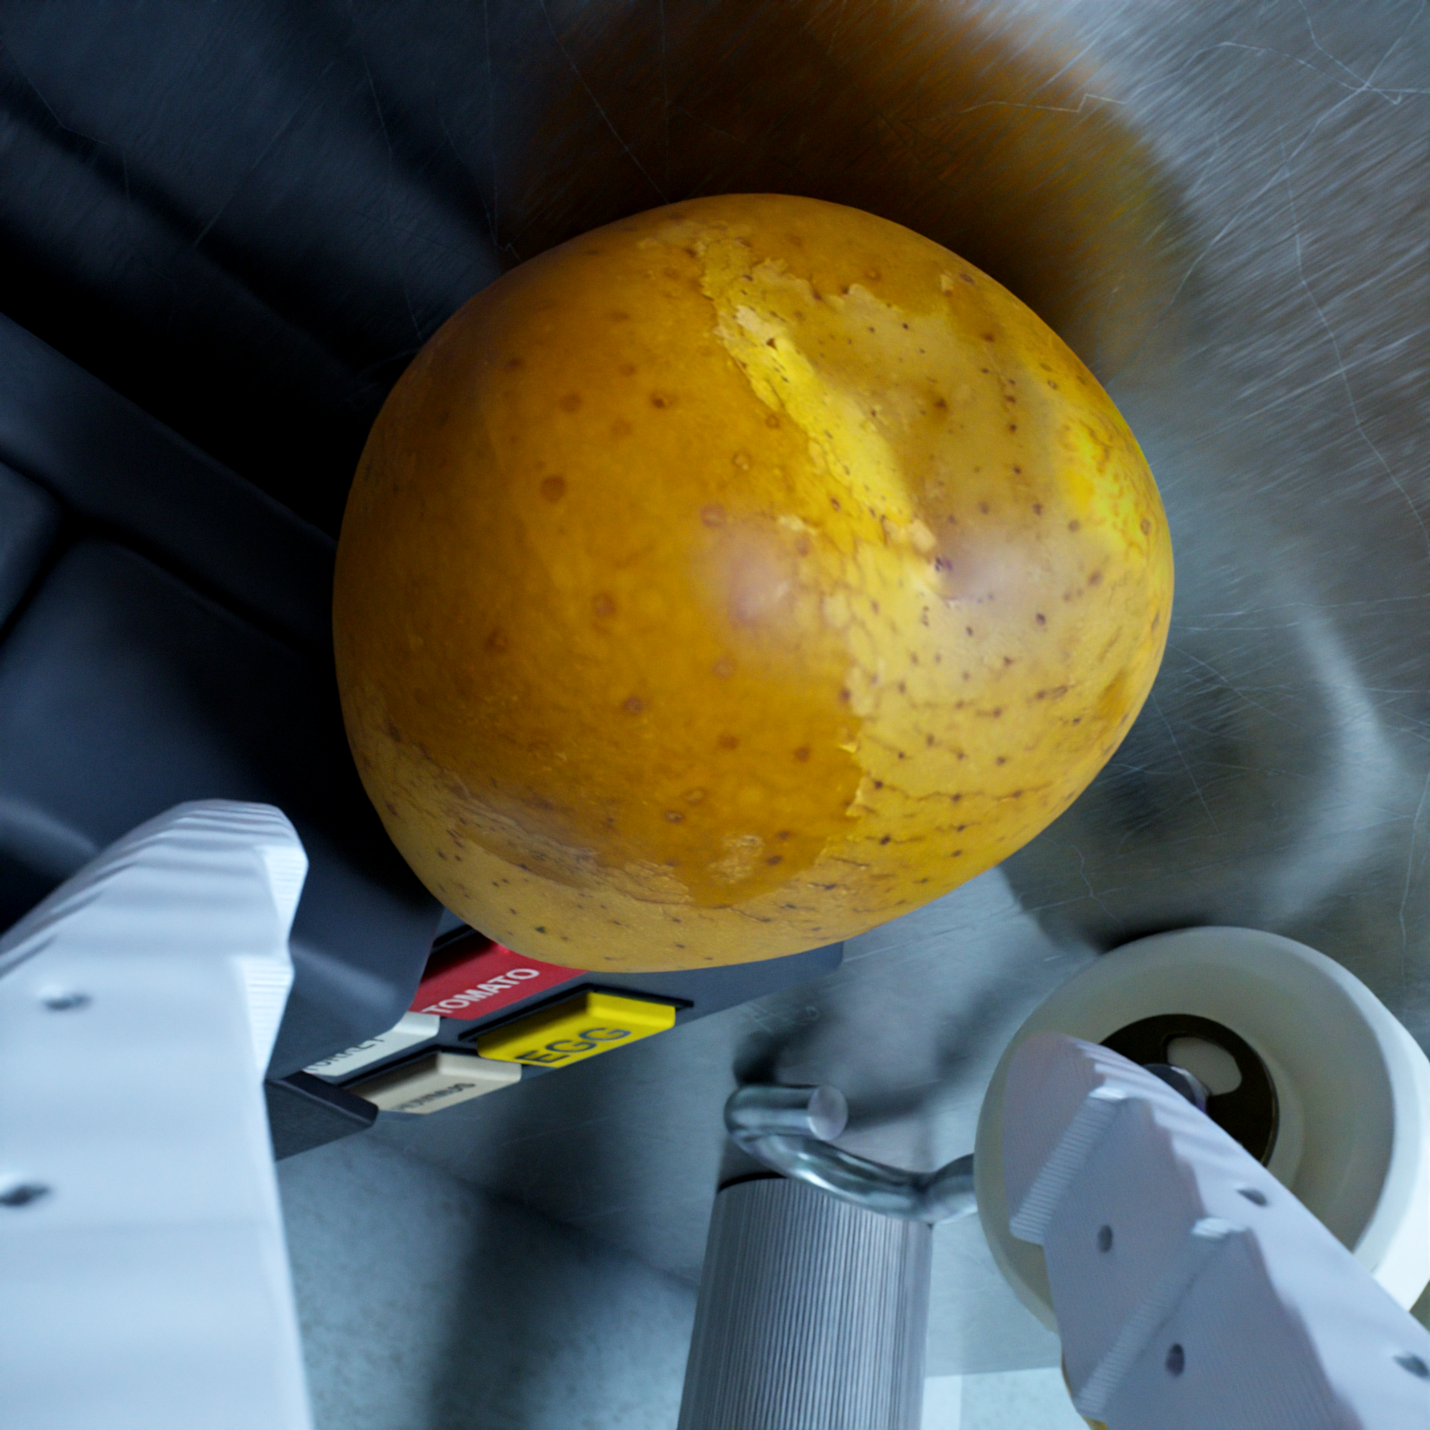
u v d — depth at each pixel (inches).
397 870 6.11
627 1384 15.20
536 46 4.88
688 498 3.67
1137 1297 2.71
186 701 5.74
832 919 4.85
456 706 4.11
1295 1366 2.33
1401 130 4.63
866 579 3.92
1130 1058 7.98
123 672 5.60
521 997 7.51
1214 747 7.14
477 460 3.78
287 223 5.61
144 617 5.76
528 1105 12.40
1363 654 6.47
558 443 3.69
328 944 5.75
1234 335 5.30
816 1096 10.20
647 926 4.86
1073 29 4.55
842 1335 11.74
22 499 5.59
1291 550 6.06
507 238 5.49
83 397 5.96
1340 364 5.33
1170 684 6.83
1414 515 5.81
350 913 5.87
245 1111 1.98
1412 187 4.77
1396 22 4.39
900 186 5.05
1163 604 4.60
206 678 5.84
